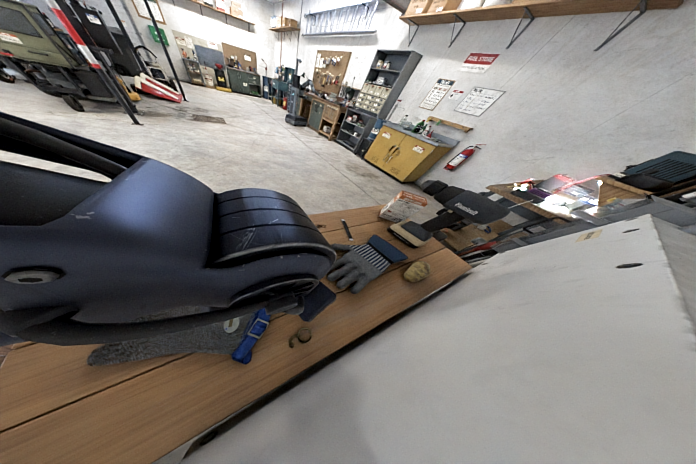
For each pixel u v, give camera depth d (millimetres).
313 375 228
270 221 68
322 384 197
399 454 94
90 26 2027
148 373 194
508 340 149
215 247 57
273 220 69
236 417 199
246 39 5873
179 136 2544
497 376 119
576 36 1488
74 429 158
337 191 2285
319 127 4384
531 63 1721
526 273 295
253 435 157
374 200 2315
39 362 183
